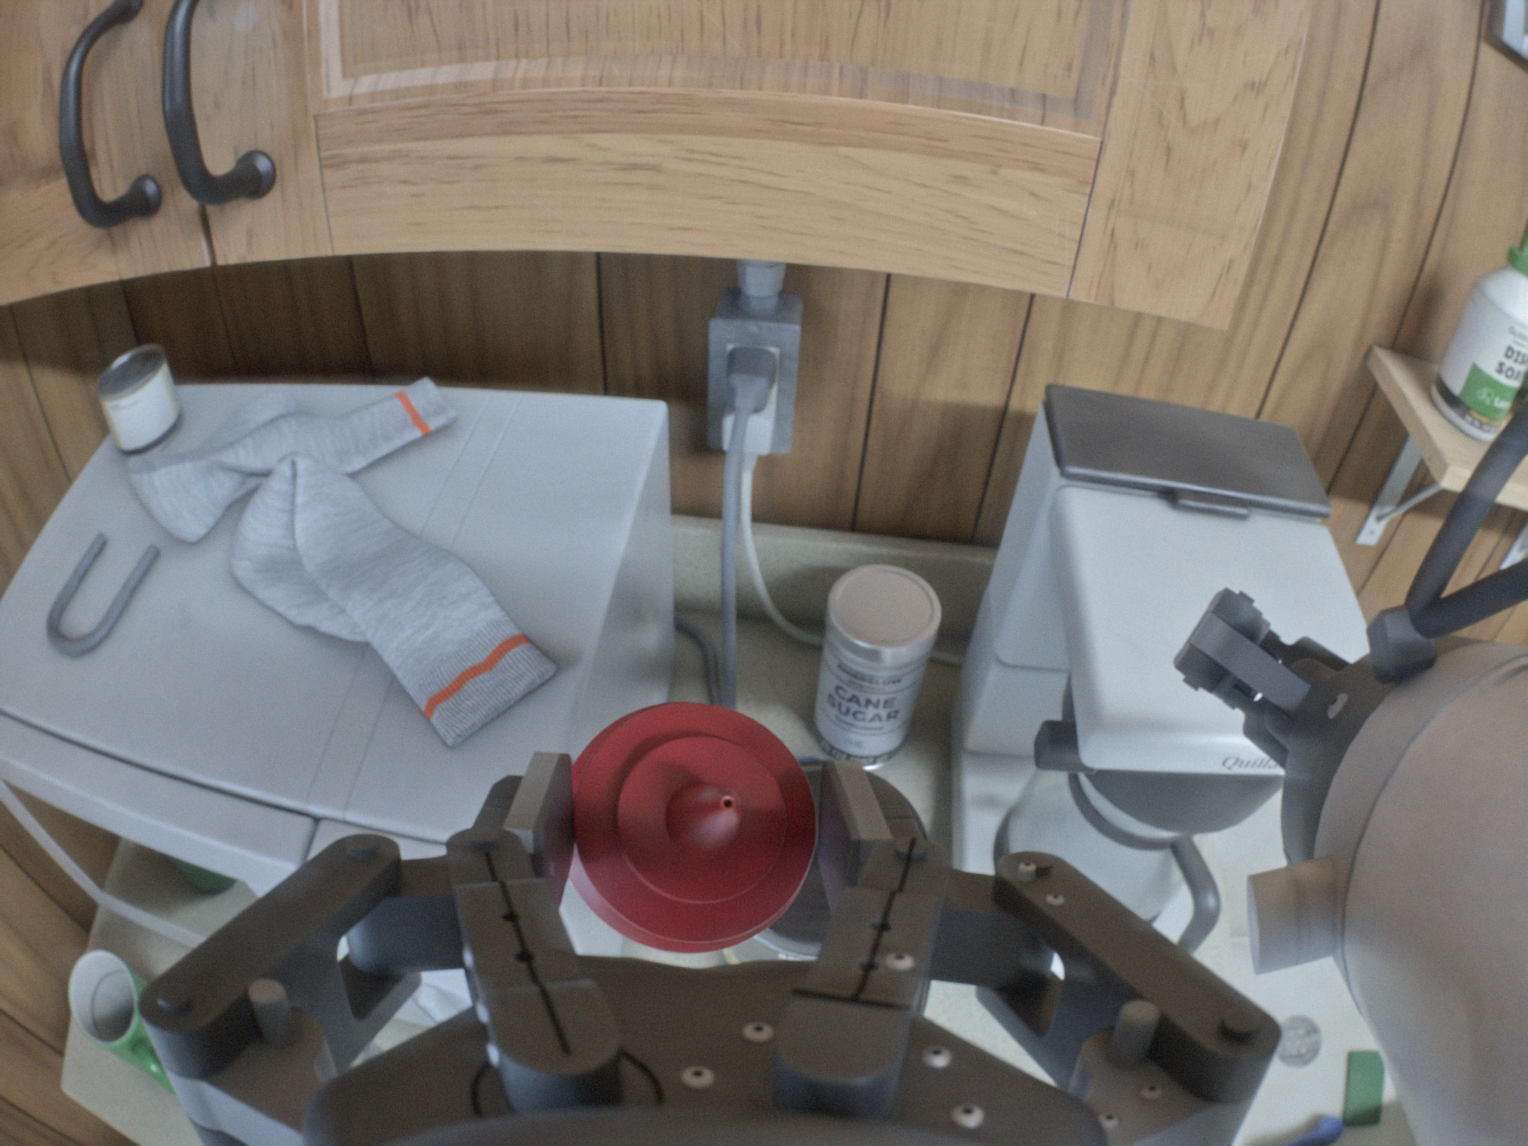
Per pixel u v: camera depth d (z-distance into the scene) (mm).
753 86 246
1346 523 728
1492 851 74
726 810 141
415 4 224
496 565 491
